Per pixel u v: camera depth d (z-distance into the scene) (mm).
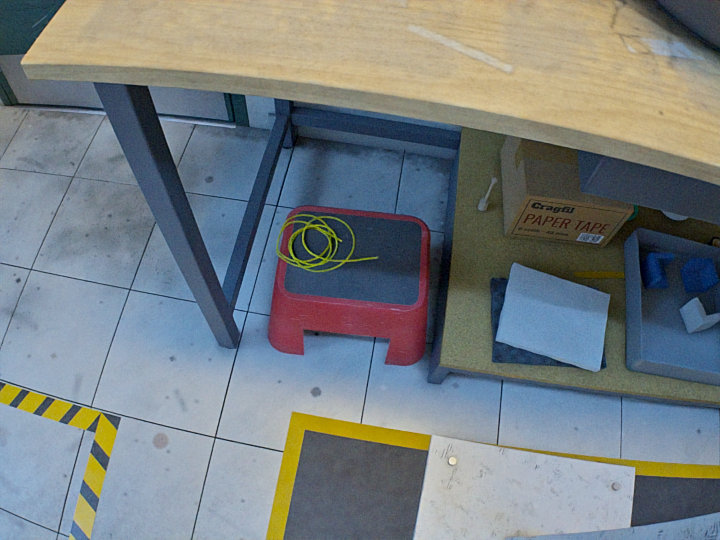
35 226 1357
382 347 1240
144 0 454
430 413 1174
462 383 1206
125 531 1032
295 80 407
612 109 407
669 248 1176
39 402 1145
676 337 1094
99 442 1114
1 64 1379
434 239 1371
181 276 1304
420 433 1153
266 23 437
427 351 1238
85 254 1323
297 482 1094
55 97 1502
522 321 1057
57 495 1054
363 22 440
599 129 396
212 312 1029
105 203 1394
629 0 487
